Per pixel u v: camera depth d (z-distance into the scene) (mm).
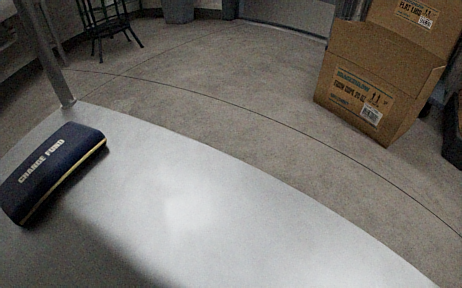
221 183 389
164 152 415
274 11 1233
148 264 338
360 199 707
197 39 1185
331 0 959
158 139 429
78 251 343
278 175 725
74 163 374
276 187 389
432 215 706
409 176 764
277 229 361
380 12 744
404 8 643
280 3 1148
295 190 388
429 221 696
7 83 1094
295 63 1051
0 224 363
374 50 538
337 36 582
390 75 571
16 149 444
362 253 352
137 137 432
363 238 361
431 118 963
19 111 951
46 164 355
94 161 411
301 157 758
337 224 368
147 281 329
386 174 756
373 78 626
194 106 855
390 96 632
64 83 436
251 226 361
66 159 360
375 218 684
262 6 1228
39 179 342
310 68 1037
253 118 829
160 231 356
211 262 341
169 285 328
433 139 881
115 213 367
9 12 497
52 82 410
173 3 1175
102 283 327
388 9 702
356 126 842
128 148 421
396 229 675
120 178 393
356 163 764
